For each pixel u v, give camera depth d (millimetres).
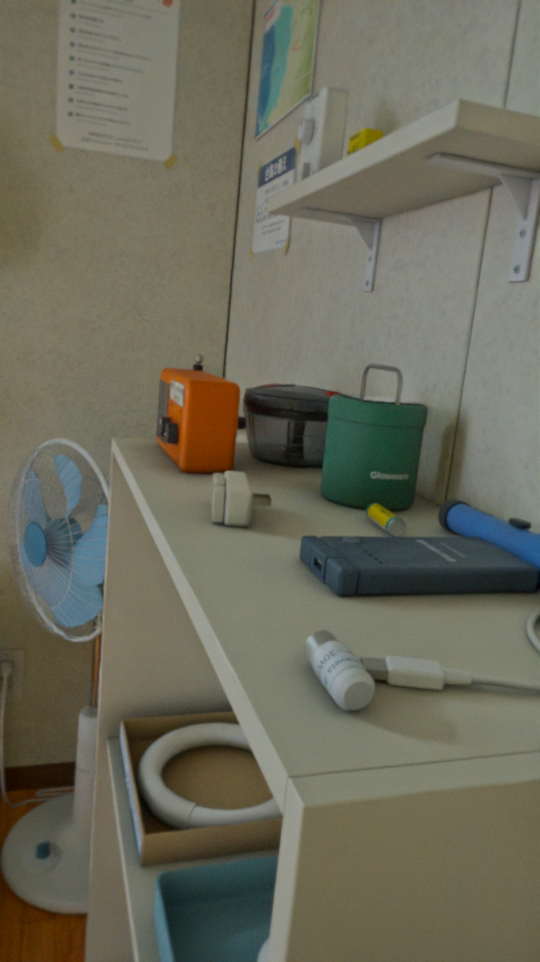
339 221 851
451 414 658
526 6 572
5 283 1341
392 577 404
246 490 517
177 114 1364
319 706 278
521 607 411
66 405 1422
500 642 357
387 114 804
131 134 1346
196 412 679
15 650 1493
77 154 1329
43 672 1529
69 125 1312
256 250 1291
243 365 1359
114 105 1327
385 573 402
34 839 1378
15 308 1355
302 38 1079
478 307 622
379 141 557
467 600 414
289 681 295
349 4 919
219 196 1421
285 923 228
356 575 397
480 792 237
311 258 1023
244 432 1337
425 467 699
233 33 1362
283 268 1145
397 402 598
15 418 1399
